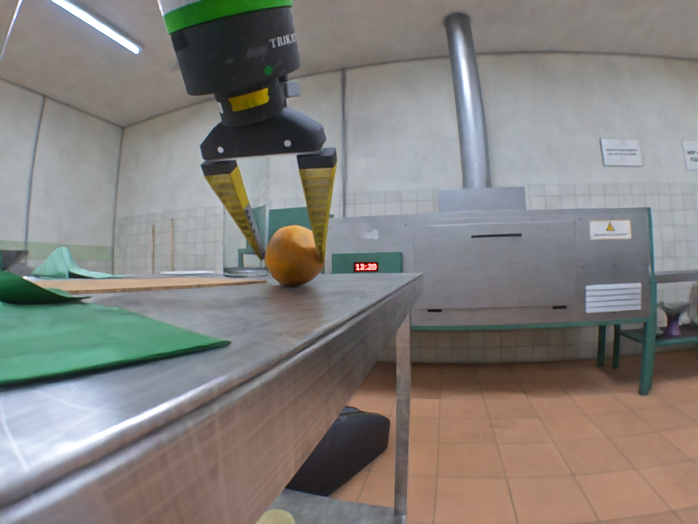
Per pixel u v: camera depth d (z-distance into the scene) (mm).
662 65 2397
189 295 250
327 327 129
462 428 1642
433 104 3039
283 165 3425
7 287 118
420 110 3071
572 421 1522
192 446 52
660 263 2387
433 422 1749
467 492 1090
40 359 55
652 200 2430
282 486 83
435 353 2922
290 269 360
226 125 262
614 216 1757
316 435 111
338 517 778
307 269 367
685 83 2323
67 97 3100
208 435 57
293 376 96
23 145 2756
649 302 1663
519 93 2820
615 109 2554
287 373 93
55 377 52
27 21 1791
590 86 2626
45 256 3086
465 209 2162
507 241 1921
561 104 2706
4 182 2569
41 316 103
